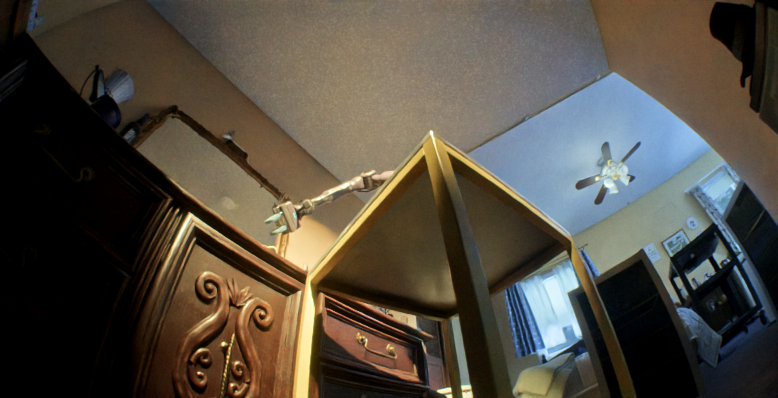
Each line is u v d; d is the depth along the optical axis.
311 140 1.922
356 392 0.743
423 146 0.475
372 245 0.664
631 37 1.073
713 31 0.328
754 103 0.274
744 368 0.419
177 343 0.418
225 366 0.452
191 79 1.249
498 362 0.212
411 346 1.124
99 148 0.392
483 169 0.525
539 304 3.586
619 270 1.105
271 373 0.569
